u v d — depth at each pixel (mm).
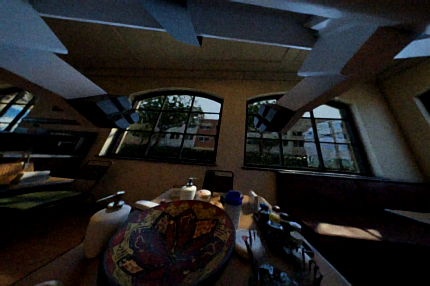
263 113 55
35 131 1537
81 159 1413
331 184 1158
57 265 224
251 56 1497
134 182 1312
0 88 2062
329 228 754
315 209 1060
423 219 575
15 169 724
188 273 200
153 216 316
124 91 1839
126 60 1703
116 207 282
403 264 637
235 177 1286
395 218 1010
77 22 1245
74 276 207
